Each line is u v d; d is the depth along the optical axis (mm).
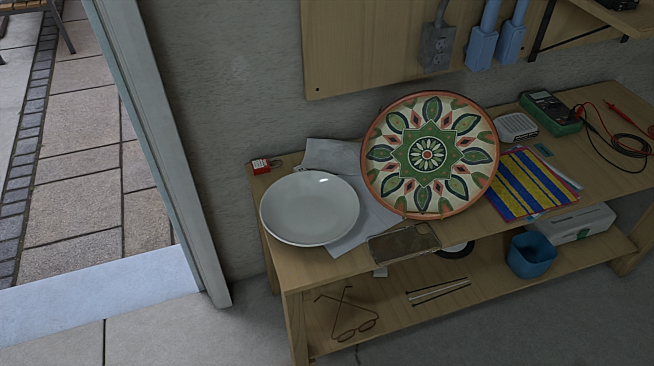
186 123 1077
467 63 1168
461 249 1453
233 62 1010
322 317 1300
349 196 1062
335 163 1155
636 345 1400
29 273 1606
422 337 1423
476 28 1104
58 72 2538
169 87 1001
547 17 1189
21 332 1445
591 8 998
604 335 1423
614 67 1450
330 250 989
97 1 809
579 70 1406
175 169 1046
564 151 1210
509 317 1468
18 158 2035
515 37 1118
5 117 2249
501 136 1226
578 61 1376
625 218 1756
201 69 996
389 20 1045
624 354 1381
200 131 1105
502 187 1109
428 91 916
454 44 1154
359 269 955
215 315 1483
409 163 1012
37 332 1444
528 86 1380
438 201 1045
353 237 1013
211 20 930
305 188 1101
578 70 1404
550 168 1160
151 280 1573
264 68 1045
